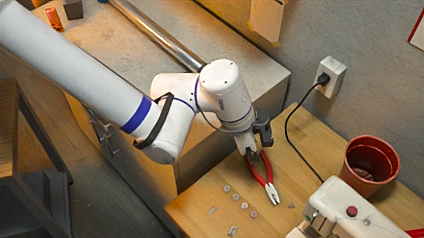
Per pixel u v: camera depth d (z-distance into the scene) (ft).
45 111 8.025
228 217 4.166
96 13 5.365
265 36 4.877
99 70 2.905
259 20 4.792
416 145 4.020
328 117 4.837
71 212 6.792
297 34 4.439
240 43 5.037
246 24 5.038
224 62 3.238
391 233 3.095
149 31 4.872
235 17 5.130
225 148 4.825
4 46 2.672
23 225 5.801
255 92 4.580
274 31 4.697
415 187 4.366
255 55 4.917
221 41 5.057
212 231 4.079
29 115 5.443
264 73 4.747
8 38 2.631
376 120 4.254
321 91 4.429
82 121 6.879
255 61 4.859
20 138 7.651
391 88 3.861
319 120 4.881
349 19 3.782
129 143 5.084
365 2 3.543
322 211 3.227
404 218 4.157
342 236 3.247
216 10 5.362
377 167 4.297
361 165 4.450
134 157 5.323
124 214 6.776
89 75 2.849
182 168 4.331
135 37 5.097
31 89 8.355
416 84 3.616
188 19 5.295
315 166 4.514
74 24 5.239
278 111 5.313
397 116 4.000
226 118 3.417
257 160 4.042
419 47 3.369
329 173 4.463
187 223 4.127
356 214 3.157
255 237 4.044
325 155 4.597
